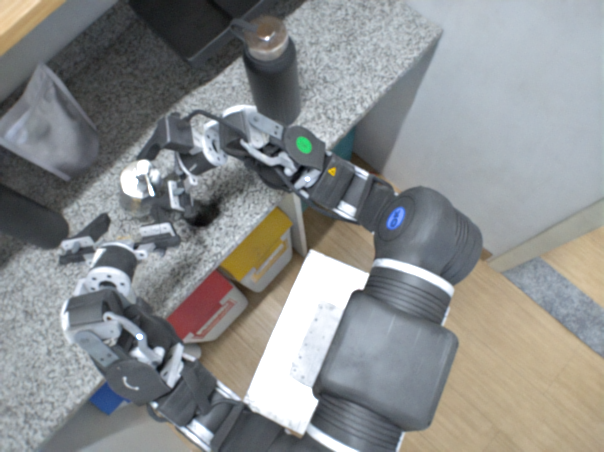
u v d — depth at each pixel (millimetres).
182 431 610
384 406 447
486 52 933
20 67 894
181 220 889
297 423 1164
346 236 1767
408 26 975
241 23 719
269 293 1727
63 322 536
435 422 1582
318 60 964
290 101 848
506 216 1369
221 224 883
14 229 755
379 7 991
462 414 1584
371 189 726
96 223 682
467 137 1209
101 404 1202
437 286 502
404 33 971
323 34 980
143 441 1371
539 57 846
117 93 969
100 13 951
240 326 1701
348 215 738
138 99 962
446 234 504
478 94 1049
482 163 1250
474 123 1142
